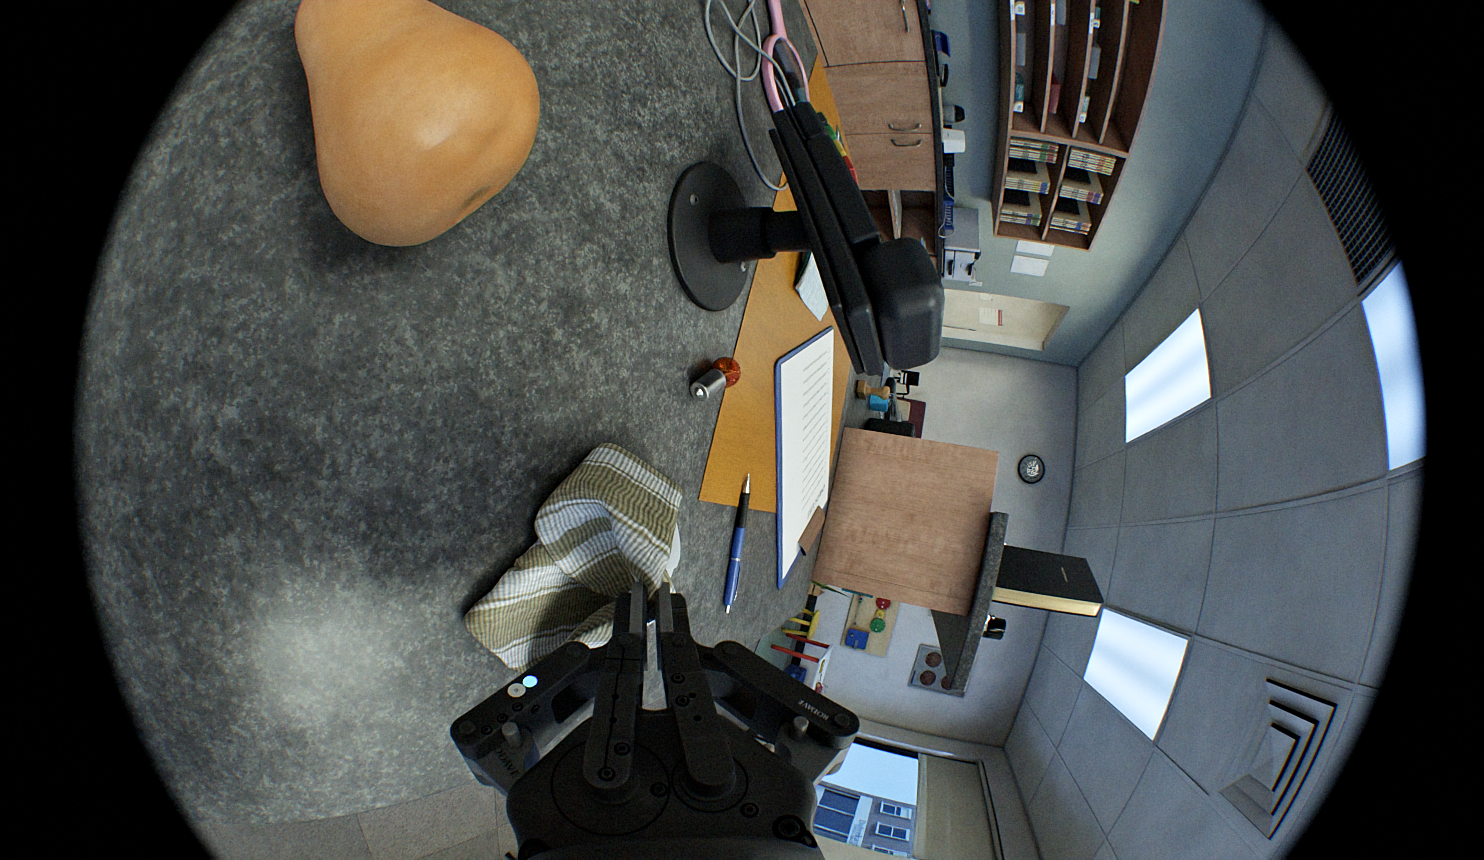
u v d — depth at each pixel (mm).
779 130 219
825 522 751
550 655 119
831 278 179
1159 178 1148
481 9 76
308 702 67
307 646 73
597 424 205
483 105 59
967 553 639
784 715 114
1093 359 3085
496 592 147
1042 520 3446
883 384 1239
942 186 1611
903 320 175
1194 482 1345
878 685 3728
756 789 83
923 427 4138
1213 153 736
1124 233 1676
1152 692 1198
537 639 175
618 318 205
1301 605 376
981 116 1445
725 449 339
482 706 90
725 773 80
